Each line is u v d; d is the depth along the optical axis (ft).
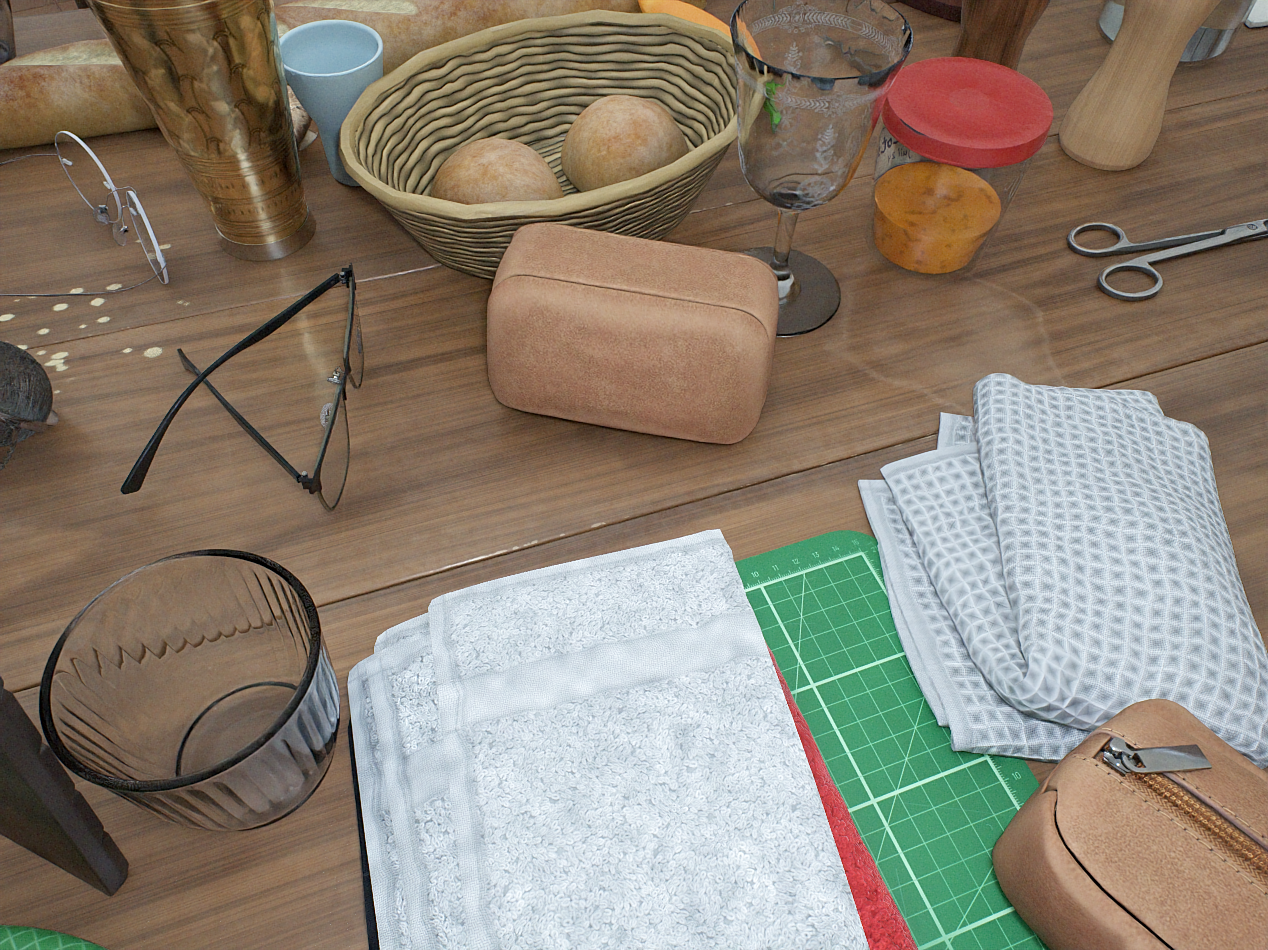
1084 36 2.356
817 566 1.407
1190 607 1.232
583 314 1.396
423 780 1.095
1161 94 1.927
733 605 1.195
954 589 1.322
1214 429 1.600
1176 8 1.772
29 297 1.724
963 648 1.296
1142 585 1.253
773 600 1.371
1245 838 0.938
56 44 2.220
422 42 2.090
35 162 1.958
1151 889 0.907
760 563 1.408
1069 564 1.278
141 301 1.725
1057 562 1.279
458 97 1.886
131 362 1.634
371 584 1.384
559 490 1.493
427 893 1.030
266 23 1.508
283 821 1.181
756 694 1.122
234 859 1.153
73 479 1.484
